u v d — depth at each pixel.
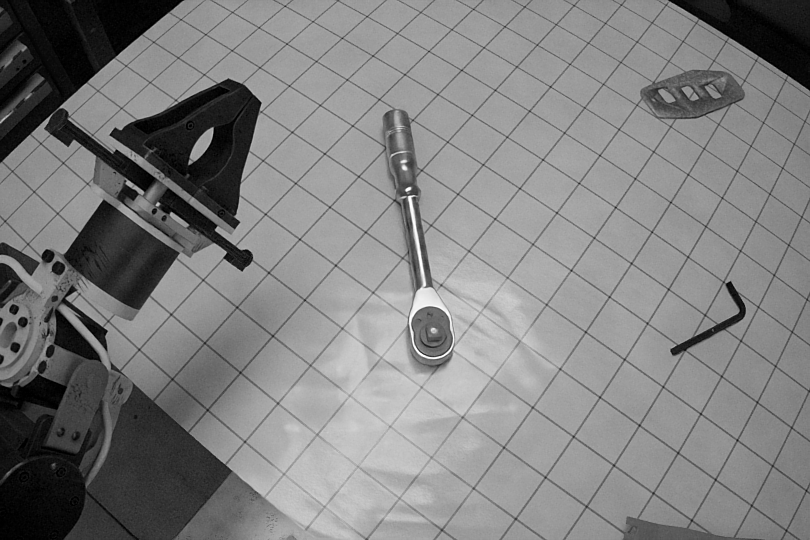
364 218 0.666
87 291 0.368
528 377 0.606
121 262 0.372
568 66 0.747
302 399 0.595
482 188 0.681
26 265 0.436
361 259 0.649
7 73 0.796
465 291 0.638
